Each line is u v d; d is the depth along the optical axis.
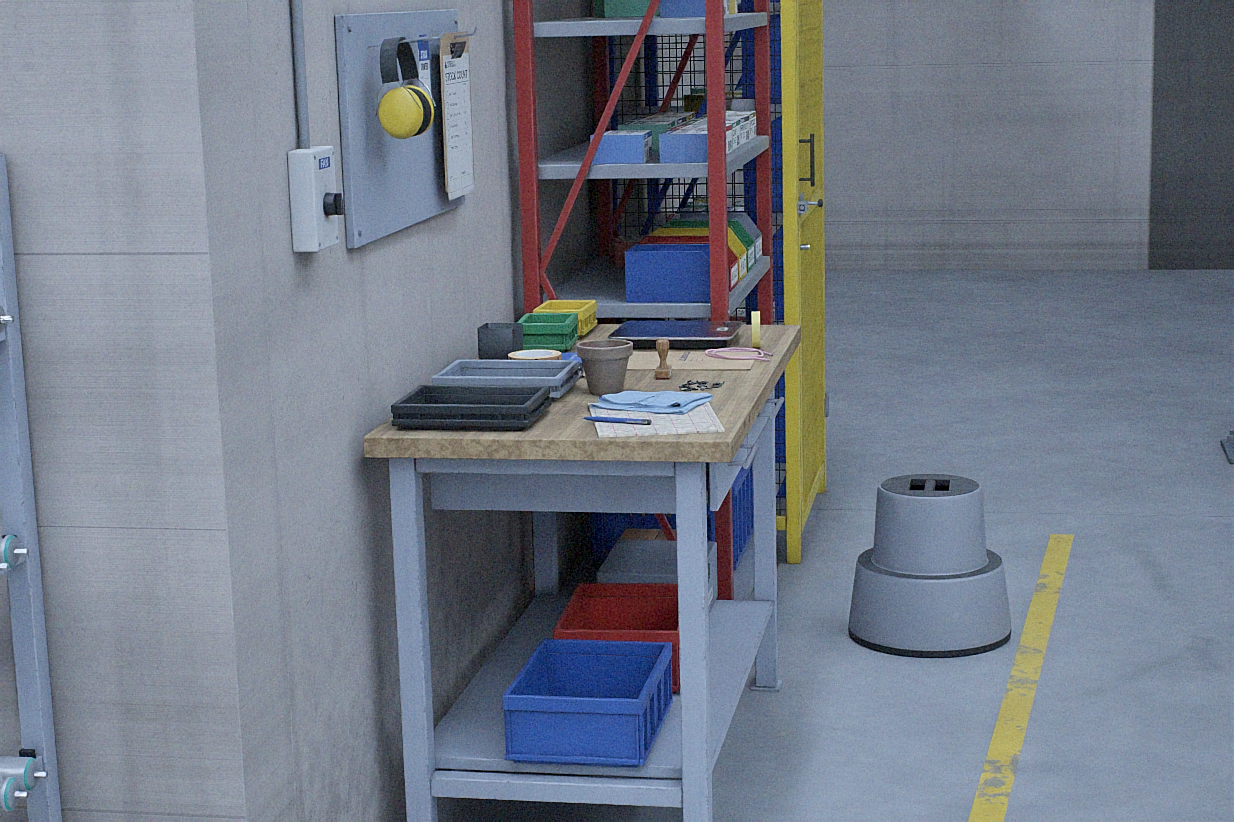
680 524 3.799
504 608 5.047
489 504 4.057
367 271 3.938
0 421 3.213
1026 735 4.694
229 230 3.236
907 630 5.254
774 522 4.972
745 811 4.304
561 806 4.356
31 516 3.261
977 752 4.599
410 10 4.204
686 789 3.900
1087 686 5.009
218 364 3.196
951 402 8.437
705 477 3.815
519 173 5.021
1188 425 7.887
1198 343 9.640
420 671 3.947
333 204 3.537
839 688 5.042
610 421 3.856
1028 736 4.688
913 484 5.442
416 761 3.986
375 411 3.996
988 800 4.326
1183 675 5.069
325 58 3.683
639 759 3.936
